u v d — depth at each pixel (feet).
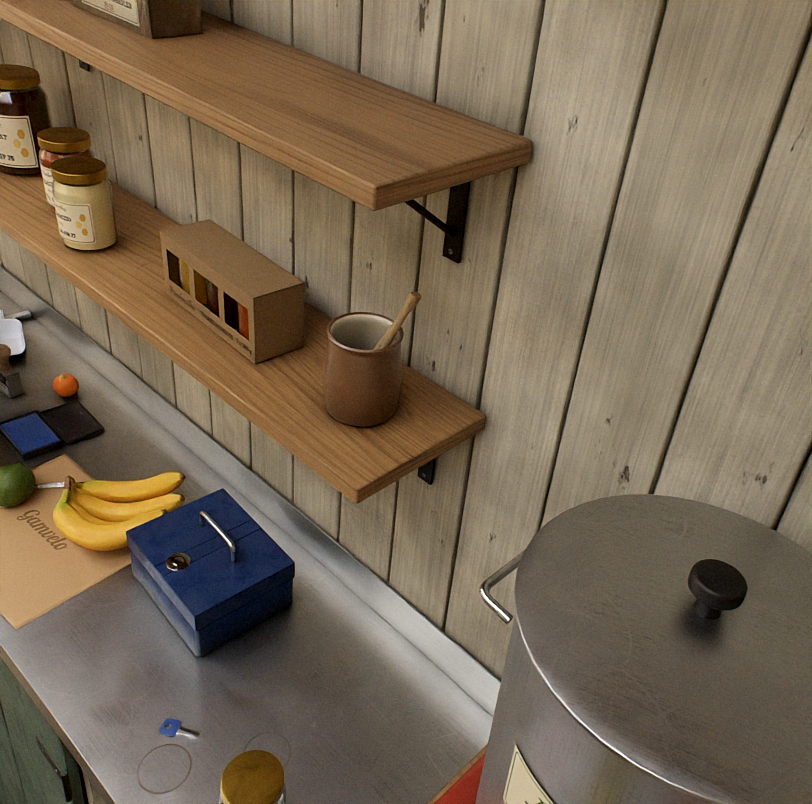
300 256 3.622
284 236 3.657
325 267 3.525
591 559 2.180
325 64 3.013
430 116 2.647
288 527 4.557
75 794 4.034
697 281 2.349
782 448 2.355
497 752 2.309
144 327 3.422
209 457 4.944
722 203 2.222
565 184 2.540
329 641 4.049
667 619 2.017
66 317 5.768
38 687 3.748
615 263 2.513
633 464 2.739
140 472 4.905
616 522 2.311
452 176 2.348
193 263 3.360
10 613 4.048
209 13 3.436
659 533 2.280
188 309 3.538
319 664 3.942
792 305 2.191
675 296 2.412
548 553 2.199
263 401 3.074
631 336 2.565
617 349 2.619
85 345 5.655
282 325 3.262
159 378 5.087
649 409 2.616
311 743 3.625
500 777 2.288
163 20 3.043
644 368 2.574
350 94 2.756
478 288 2.941
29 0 3.279
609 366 2.664
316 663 3.945
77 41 2.947
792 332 2.217
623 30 2.250
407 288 3.206
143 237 4.058
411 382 3.258
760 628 2.025
